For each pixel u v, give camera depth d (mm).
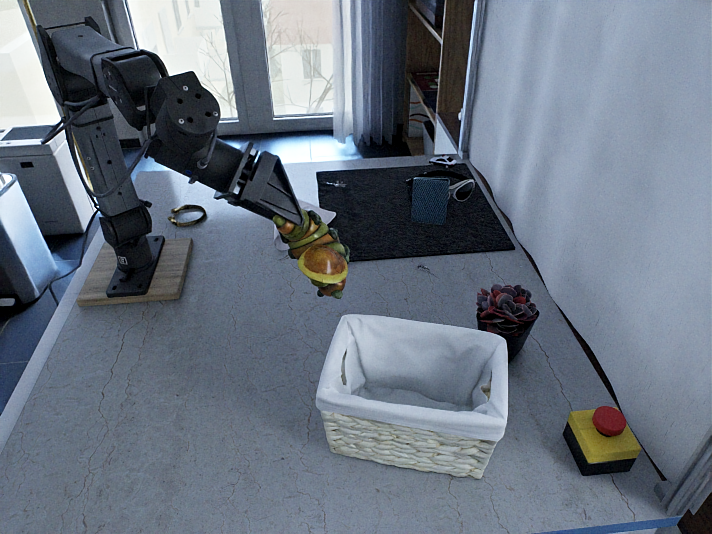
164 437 773
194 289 1041
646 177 716
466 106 1406
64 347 920
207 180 671
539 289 1029
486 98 1313
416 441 683
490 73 1273
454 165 1419
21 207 2050
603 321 856
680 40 628
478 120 1375
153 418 800
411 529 663
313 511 682
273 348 912
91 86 823
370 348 768
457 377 772
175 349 913
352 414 659
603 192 811
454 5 2131
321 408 666
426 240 1158
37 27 745
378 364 774
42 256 2181
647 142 704
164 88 570
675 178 659
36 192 2363
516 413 799
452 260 1106
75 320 974
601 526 665
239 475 724
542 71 1000
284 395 831
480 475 703
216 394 835
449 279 1057
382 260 1109
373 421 665
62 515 682
